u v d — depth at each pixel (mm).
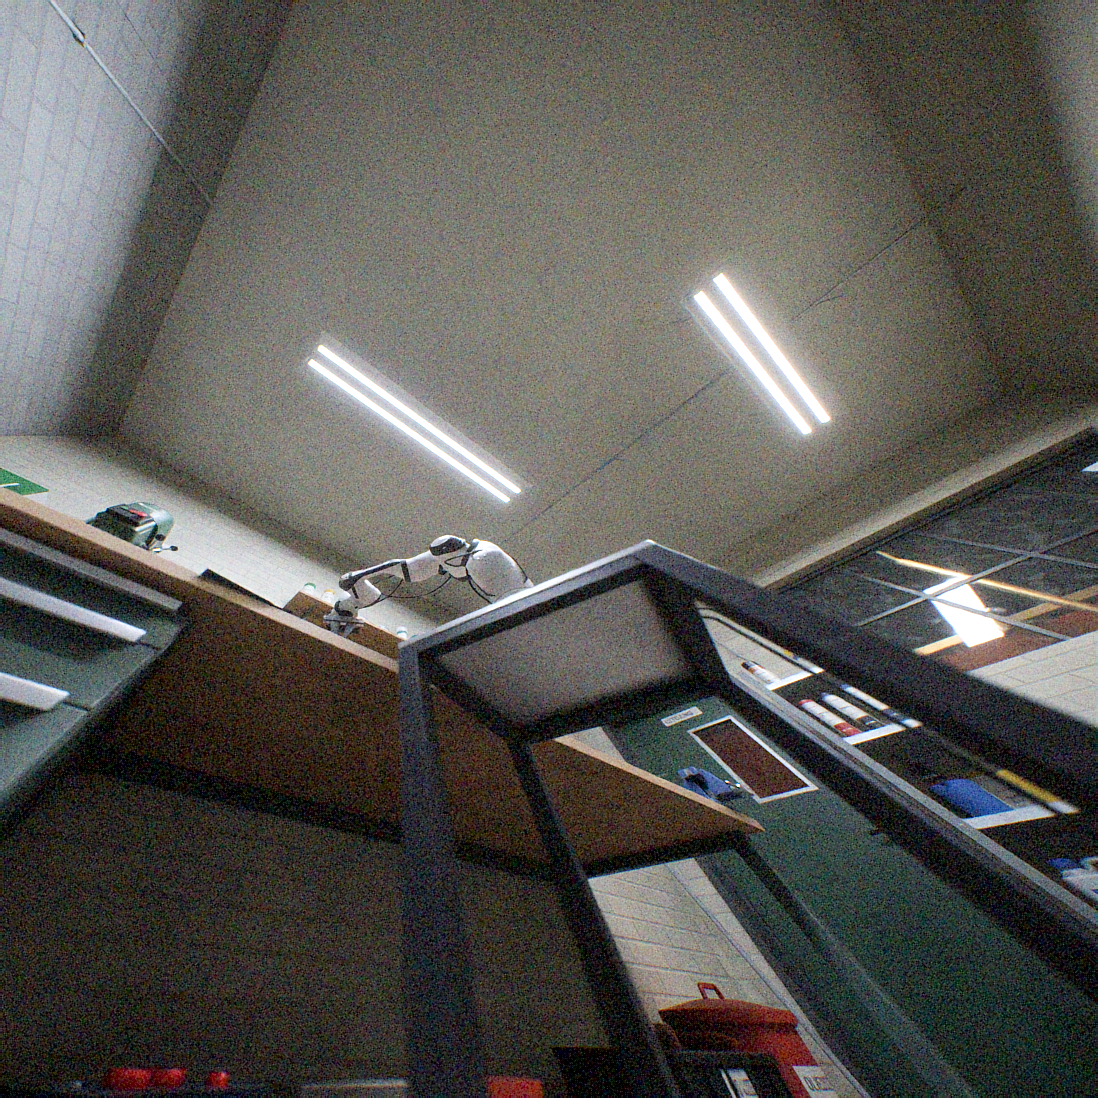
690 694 555
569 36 1382
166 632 486
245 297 1889
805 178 1597
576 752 801
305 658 618
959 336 1938
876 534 2139
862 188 1612
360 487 2530
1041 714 166
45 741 315
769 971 1421
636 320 1920
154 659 467
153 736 791
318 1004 719
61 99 1032
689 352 2004
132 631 421
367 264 1800
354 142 1555
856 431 2244
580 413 2208
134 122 1211
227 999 658
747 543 2687
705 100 1470
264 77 1454
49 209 1193
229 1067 599
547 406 2187
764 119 1497
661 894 1622
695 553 2820
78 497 1601
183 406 2223
